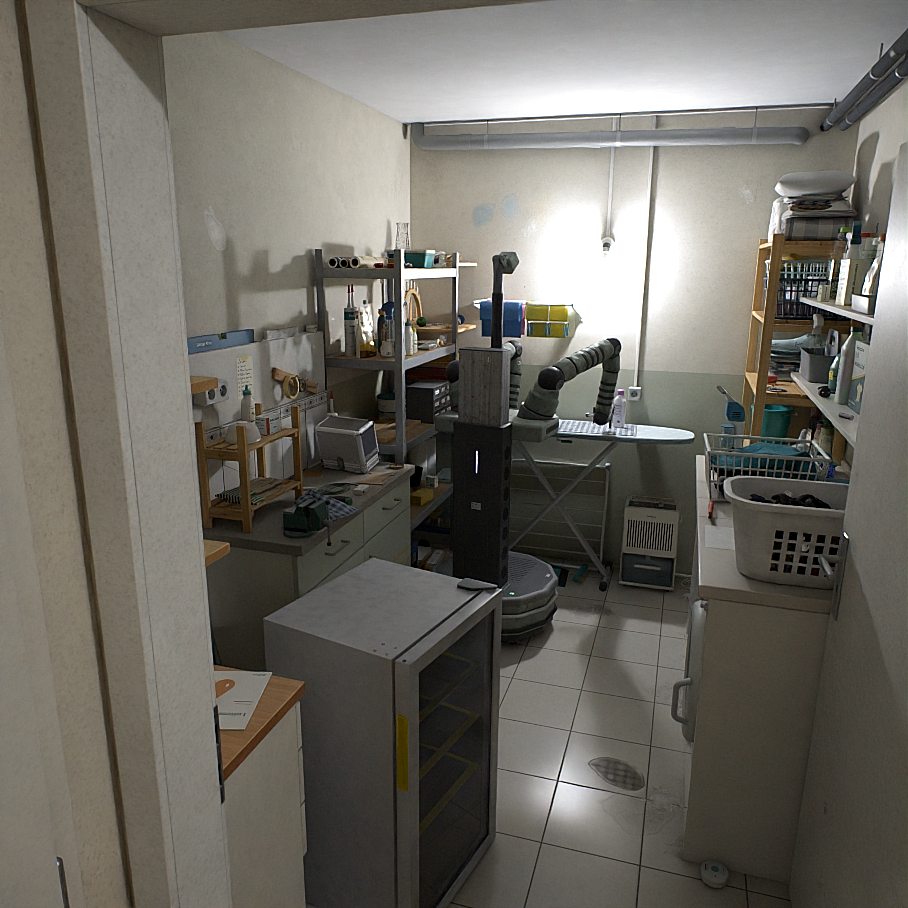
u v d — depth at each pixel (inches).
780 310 139.35
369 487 116.23
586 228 159.07
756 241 150.02
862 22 91.99
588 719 115.95
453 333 156.74
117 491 34.80
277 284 117.77
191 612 40.11
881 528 61.09
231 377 103.68
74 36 29.86
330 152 130.91
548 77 120.54
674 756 107.41
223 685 62.73
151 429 35.86
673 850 90.14
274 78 112.10
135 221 33.68
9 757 31.61
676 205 152.79
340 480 119.81
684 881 85.62
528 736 111.64
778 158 145.40
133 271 33.82
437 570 145.85
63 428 34.90
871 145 128.91
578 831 93.02
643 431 157.23
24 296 32.25
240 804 55.53
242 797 55.72
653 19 91.62
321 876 79.49
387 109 146.90
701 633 89.52
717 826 86.24
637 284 158.73
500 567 134.74
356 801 74.18
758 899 83.28
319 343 127.73
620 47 103.54
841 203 133.79
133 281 33.87
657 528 157.67
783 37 98.32
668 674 128.93
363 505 109.31
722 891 84.30
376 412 160.51
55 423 34.43
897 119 112.98
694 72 116.55
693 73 117.16
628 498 163.96
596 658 133.94
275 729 59.72
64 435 34.99
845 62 110.04
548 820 94.81
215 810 43.96
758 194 147.91
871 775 58.83
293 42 102.66
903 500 56.39
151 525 36.43
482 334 157.88
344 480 119.83
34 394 33.18
